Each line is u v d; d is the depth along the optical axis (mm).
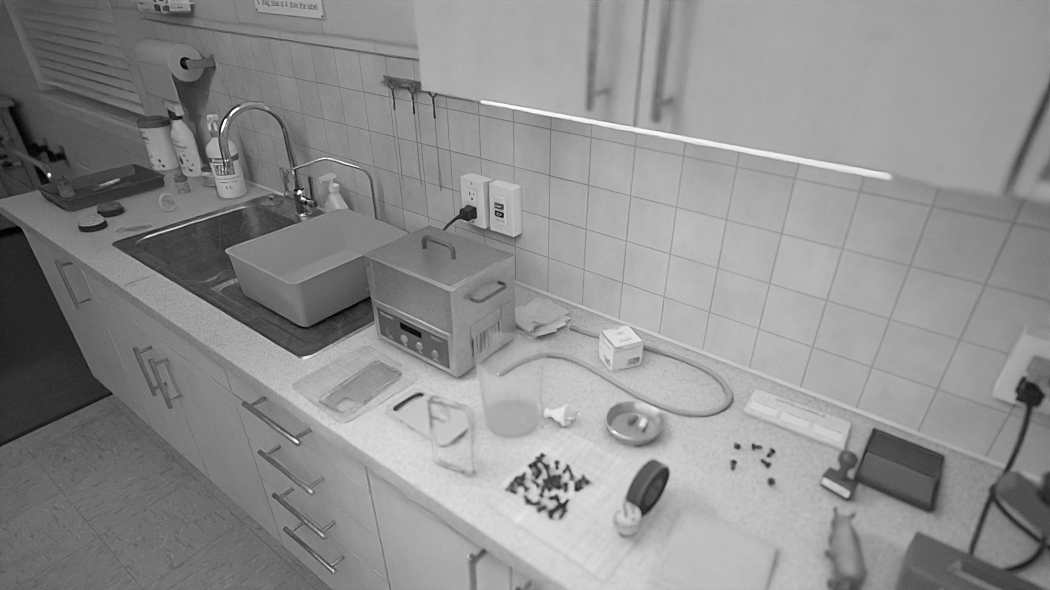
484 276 1111
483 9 838
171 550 1853
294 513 1358
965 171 579
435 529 1039
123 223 1793
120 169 2126
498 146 1342
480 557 930
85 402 2449
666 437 1024
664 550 823
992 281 874
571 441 1012
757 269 1089
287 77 1717
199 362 1455
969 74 546
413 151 1522
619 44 738
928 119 580
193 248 1820
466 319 1110
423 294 1098
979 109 553
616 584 786
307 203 1800
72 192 1991
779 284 1075
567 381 1154
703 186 1085
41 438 2269
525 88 851
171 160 2212
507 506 893
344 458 1154
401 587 1260
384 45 1442
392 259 1140
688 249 1158
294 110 1764
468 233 1526
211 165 1918
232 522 1945
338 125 1666
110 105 2801
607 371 1183
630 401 1070
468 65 897
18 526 1926
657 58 673
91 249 1638
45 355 2727
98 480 2093
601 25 742
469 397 1111
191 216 1843
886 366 1020
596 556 821
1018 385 869
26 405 2430
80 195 1982
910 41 563
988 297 885
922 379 993
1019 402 886
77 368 2645
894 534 857
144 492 2049
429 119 1439
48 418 2365
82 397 2476
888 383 1030
